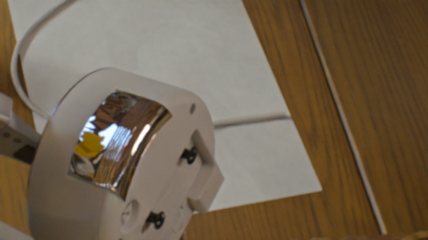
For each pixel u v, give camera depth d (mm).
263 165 751
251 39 834
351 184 743
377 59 825
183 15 848
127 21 841
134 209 514
